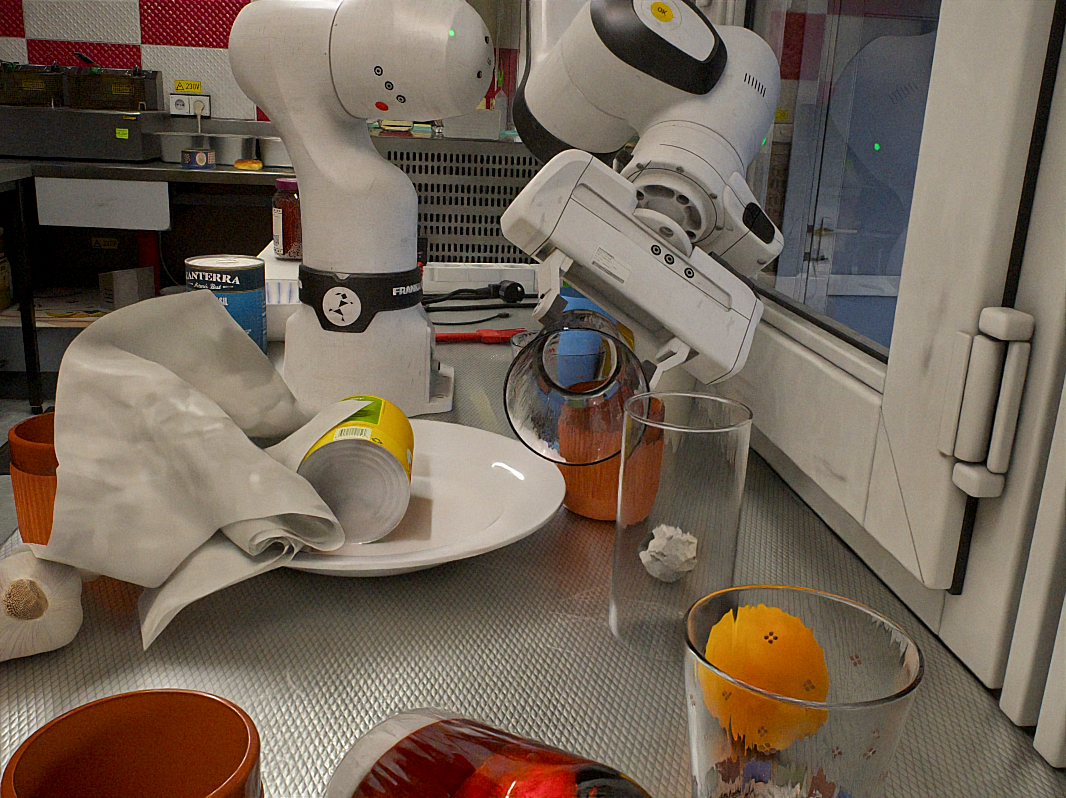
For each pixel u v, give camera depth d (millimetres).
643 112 769
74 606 547
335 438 660
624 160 746
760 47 795
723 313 722
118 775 362
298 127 908
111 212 3266
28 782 327
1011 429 523
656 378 689
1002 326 508
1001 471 530
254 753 329
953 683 561
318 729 493
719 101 755
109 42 3705
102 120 3338
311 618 597
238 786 315
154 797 369
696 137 731
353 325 940
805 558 711
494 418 993
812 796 365
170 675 532
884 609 643
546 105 804
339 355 950
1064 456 483
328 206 918
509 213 684
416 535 696
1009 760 495
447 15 860
